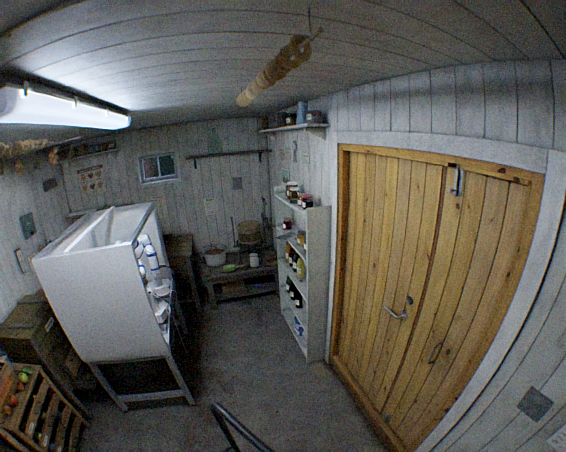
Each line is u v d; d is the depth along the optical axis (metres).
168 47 0.519
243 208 3.365
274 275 3.563
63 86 0.534
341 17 0.429
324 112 1.639
